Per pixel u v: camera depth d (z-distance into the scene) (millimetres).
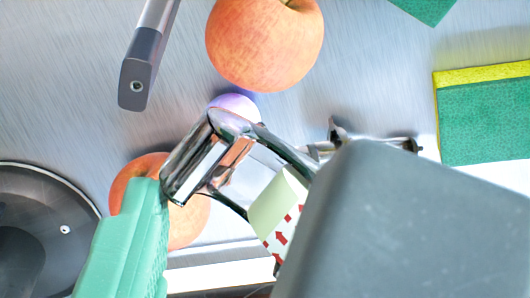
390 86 502
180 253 590
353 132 523
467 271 81
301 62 430
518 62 485
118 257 211
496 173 536
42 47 497
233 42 423
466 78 481
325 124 520
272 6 418
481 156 501
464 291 81
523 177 537
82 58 501
